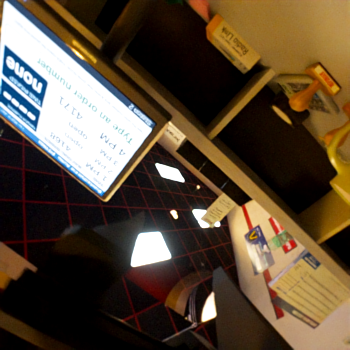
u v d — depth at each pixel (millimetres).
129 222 111
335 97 337
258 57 468
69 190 3244
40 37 323
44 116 420
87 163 459
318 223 685
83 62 326
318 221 691
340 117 382
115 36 358
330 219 657
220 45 503
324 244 790
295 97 315
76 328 72
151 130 361
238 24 417
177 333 2744
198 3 466
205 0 443
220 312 145
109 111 364
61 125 419
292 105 323
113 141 400
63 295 71
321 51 267
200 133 540
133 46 656
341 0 177
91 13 577
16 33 332
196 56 634
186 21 595
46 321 64
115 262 74
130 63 551
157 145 7683
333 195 710
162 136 7849
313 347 2812
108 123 380
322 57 276
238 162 650
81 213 3097
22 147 3151
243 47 467
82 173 484
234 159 632
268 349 107
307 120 577
